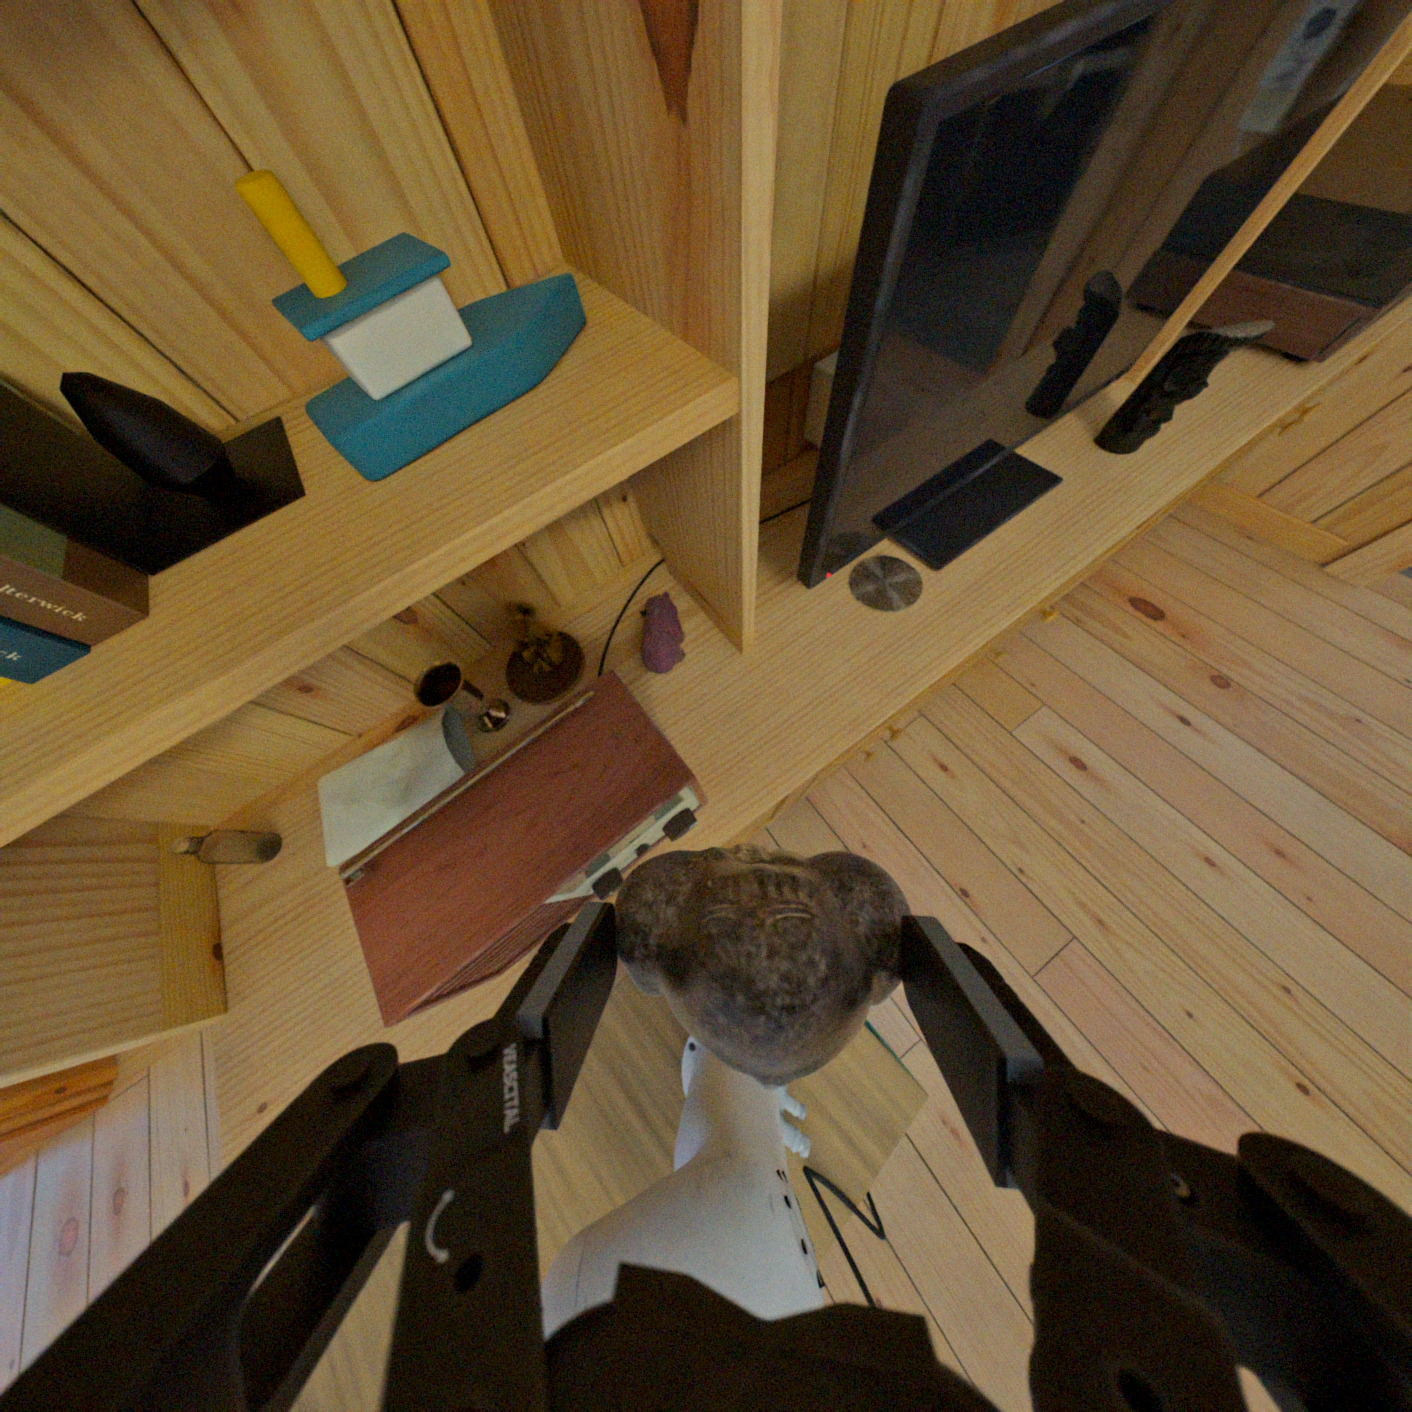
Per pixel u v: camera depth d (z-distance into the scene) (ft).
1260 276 2.080
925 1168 2.514
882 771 3.507
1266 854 2.924
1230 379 2.168
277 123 0.772
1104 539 1.875
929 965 0.275
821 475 1.289
